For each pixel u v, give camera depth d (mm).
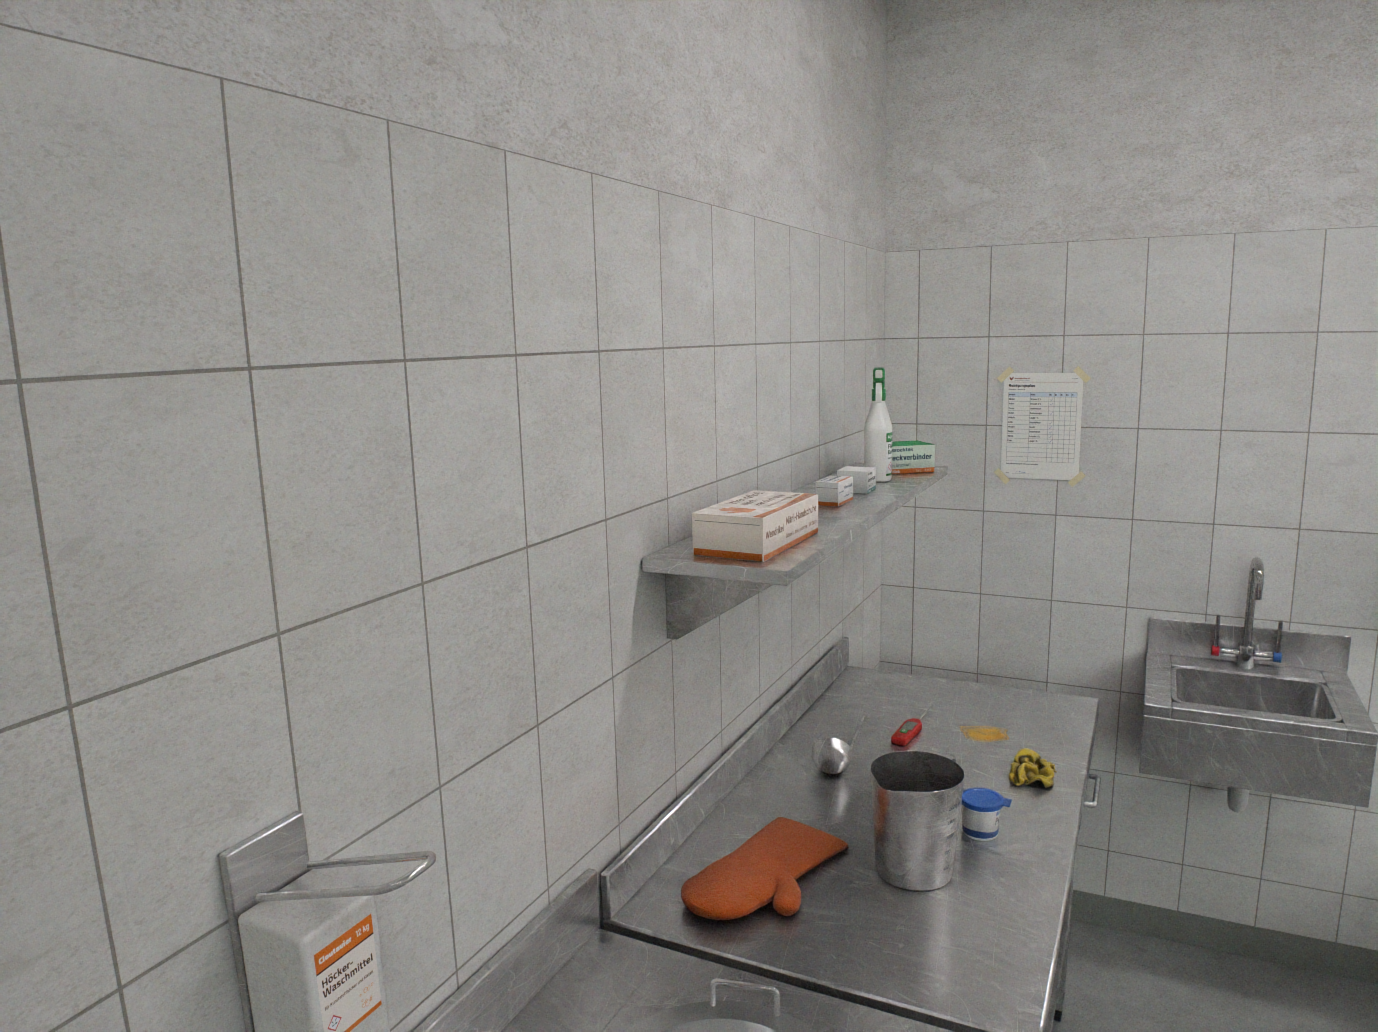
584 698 1389
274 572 878
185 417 786
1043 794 1807
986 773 1902
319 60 884
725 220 1726
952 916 1435
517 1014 1247
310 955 814
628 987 1294
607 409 1397
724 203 1718
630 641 1504
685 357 1615
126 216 727
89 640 723
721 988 1290
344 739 969
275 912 847
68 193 686
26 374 668
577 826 1393
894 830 1482
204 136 782
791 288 2052
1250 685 2391
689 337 1624
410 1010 1083
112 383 727
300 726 916
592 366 1352
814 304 2194
